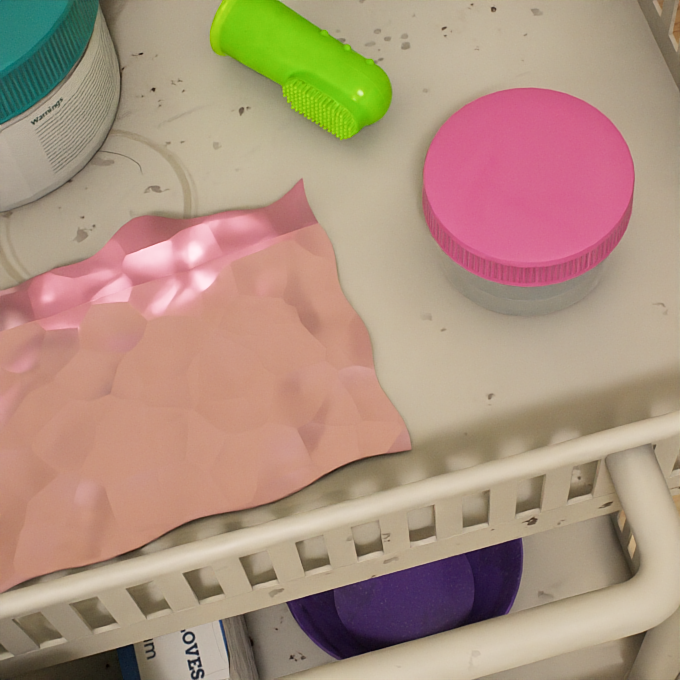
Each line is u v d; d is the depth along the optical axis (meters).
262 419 0.388
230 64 0.448
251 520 0.376
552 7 0.447
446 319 0.399
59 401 0.396
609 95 0.430
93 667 0.679
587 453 0.327
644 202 0.411
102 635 0.356
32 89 0.386
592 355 0.390
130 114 0.442
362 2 0.455
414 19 0.450
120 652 0.542
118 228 0.423
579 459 0.327
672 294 0.397
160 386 0.396
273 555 0.338
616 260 0.403
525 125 0.384
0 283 0.418
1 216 0.429
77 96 0.408
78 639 0.354
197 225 0.405
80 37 0.394
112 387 0.397
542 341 0.393
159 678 0.537
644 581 0.317
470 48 0.443
